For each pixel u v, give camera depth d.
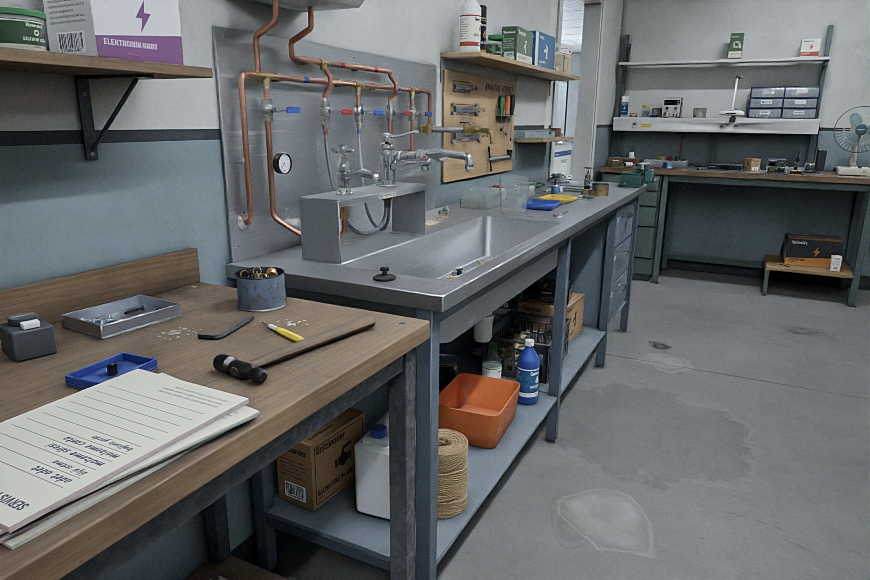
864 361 3.402
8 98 1.048
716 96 5.025
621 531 1.968
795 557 1.859
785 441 2.536
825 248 4.578
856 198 4.704
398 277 1.430
